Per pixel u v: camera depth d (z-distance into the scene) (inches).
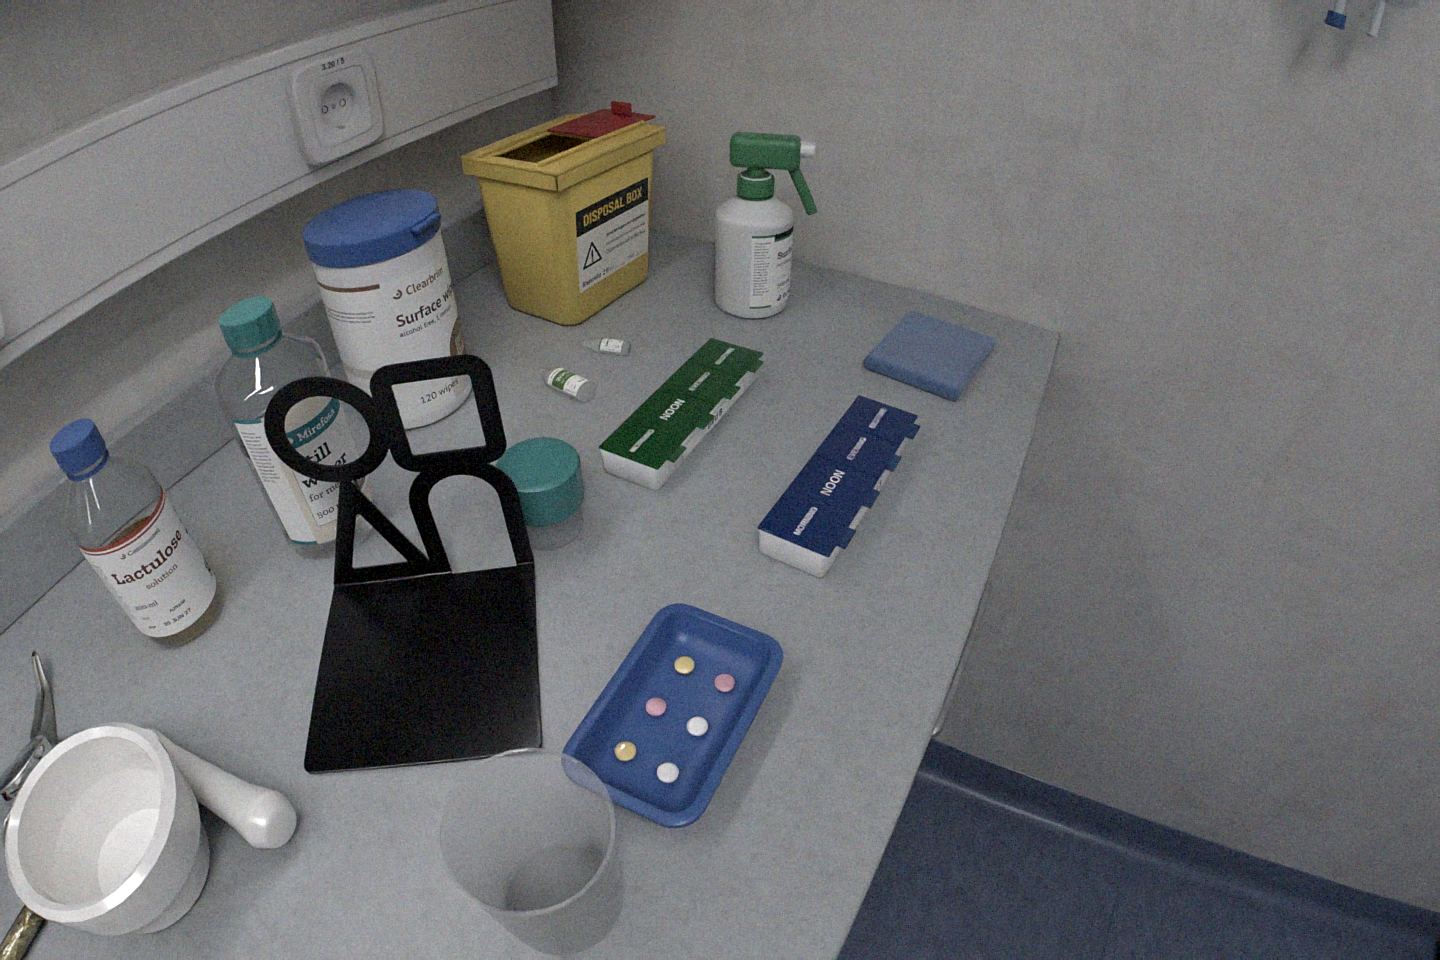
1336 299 22.18
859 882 13.51
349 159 22.44
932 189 27.91
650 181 28.02
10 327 14.11
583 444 23.10
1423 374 21.61
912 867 46.84
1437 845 32.95
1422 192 18.30
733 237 26.51
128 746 12.37
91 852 11.94
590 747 15.17
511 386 25.37
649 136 26.48
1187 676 36.02
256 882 12.77
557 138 28.40
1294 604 30.25
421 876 13.30
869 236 30.49
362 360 21.56
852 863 13.80
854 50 25.78
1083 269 26.86
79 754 12.01
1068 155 24.51
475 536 20.18
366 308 20.31
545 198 24.29
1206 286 24.70
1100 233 25.67
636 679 16.47
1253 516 29.01
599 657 17.40
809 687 16.87
